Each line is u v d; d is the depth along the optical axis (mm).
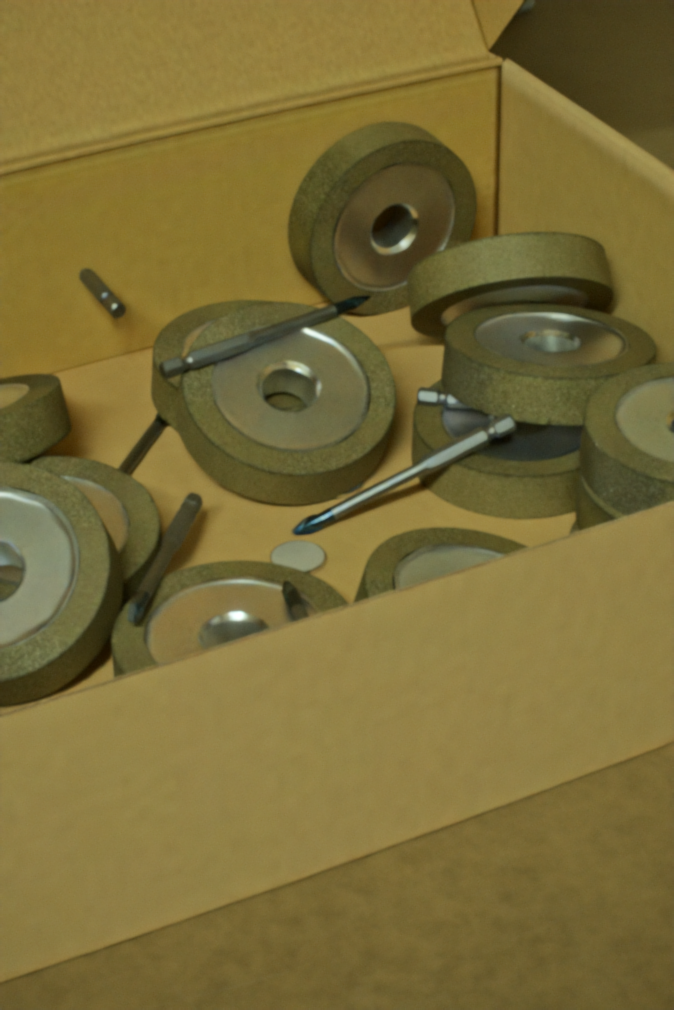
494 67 890
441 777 631
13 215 822
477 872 629
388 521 777
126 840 586
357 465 779
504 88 892
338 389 793
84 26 827
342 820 621
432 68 877
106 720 560
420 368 865
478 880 626
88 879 587
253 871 615
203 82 842
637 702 655
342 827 623
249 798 599
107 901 595
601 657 636
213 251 873
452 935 608
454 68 881
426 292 824
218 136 846
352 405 790
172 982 594
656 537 620
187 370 787
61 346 864
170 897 605
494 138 908
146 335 880
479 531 724
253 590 714
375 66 869
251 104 848
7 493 707
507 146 904
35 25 820
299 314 809
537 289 823
